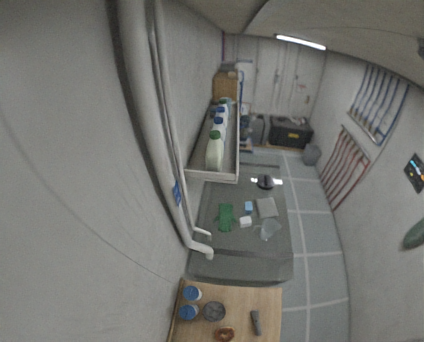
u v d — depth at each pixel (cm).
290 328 101.4
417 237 43.9
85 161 18.5
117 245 26.3
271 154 295.7
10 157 7.4
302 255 160.3
